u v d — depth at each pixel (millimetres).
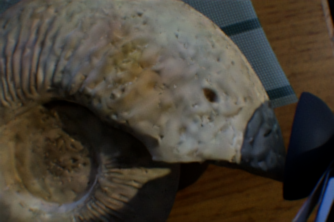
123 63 76
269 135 84
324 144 68
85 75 77
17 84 80
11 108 83
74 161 93
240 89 82
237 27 125
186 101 75
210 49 84
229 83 81
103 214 87
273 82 127
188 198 129
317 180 70
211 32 87
